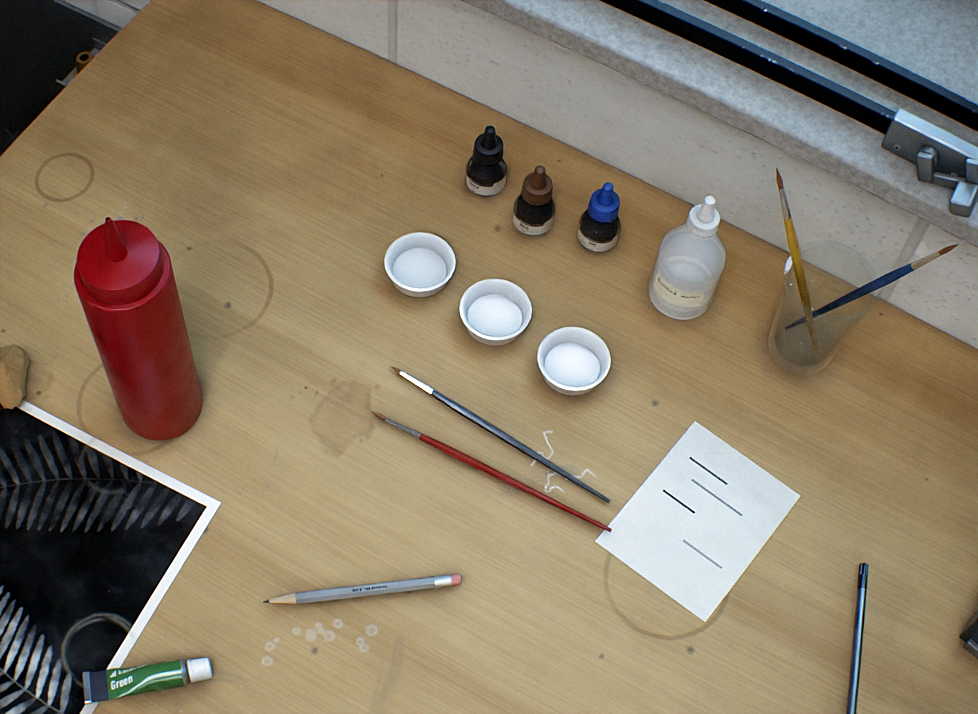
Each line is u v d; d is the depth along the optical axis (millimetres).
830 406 911
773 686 811
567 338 916
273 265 942
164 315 756
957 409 915
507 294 933
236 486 857
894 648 826
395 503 858
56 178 969
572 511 858
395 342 917
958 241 872
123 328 744
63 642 797
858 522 869
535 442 885
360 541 844
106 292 720
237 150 990
